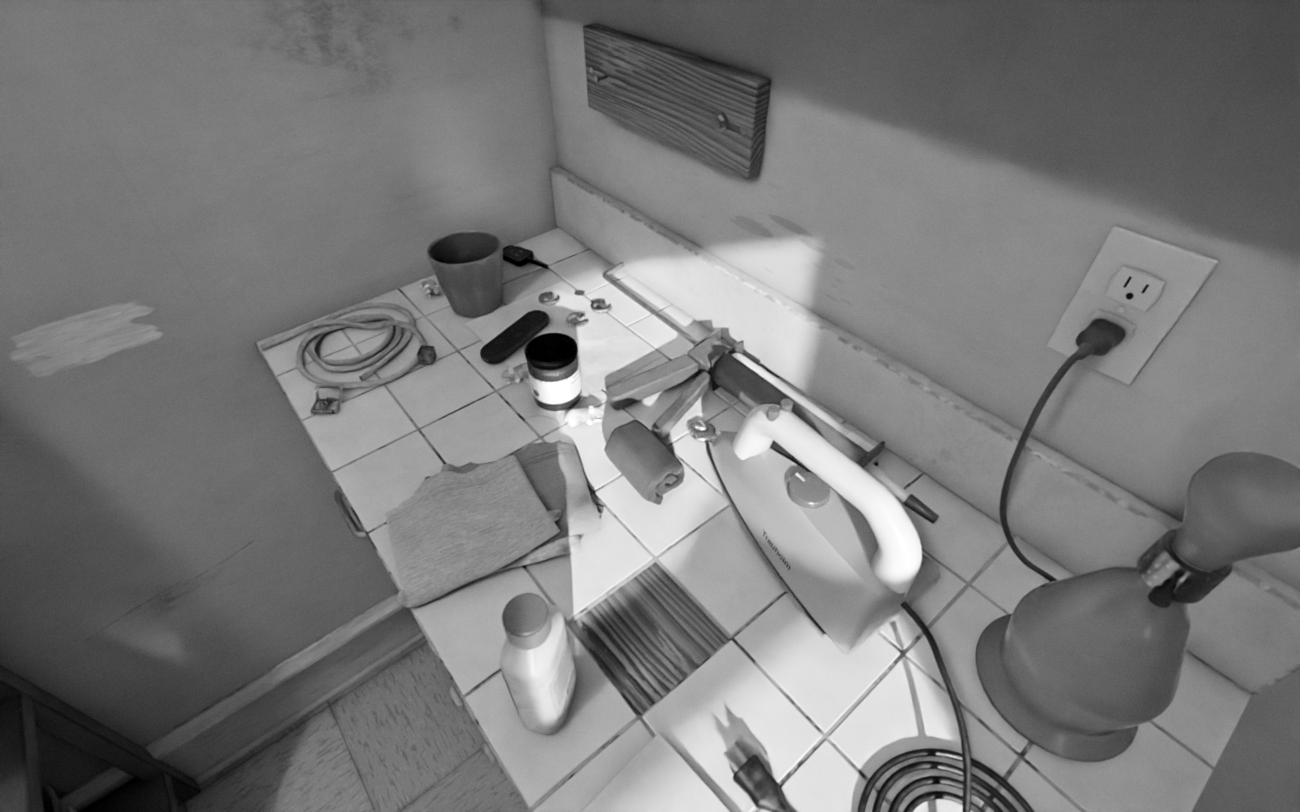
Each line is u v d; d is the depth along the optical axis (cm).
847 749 50.3
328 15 74.4
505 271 102.7
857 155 60.9
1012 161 50.3
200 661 114.9
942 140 53.9
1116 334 48.3
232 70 71.5
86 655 99.6
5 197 65.3
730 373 76.6
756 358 78.5
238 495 101.4
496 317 93.2
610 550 64.0
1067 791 48.0
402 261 97.5
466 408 79.4
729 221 79.3
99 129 67.0
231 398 92.0
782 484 60.1
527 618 42.4
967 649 56.1
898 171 58.3
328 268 90.7
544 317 90.7
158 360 83.0
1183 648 42.7
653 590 61.5
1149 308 47.0
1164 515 52.9
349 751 134.3
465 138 93.2
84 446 82.9
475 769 131.5
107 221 71.7
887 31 53.4
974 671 54.7
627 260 98.9
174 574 101.8
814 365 76.2
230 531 104.1
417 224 95.8
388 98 83.5
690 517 66.8
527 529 61.5
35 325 72.7
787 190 69.7
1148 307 46.9
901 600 53.3
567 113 97.0
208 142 73.7
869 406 72.1
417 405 79.9
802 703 52.9
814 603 56.3
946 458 66.7
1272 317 42.0
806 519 57.3
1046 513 60.1
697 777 48.3
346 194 86.8
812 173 66.0
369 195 88.8
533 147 101.2
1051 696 47.0
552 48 92.4
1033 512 61.2
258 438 98.2
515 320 92.6
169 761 121.9
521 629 41.8
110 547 92.6
